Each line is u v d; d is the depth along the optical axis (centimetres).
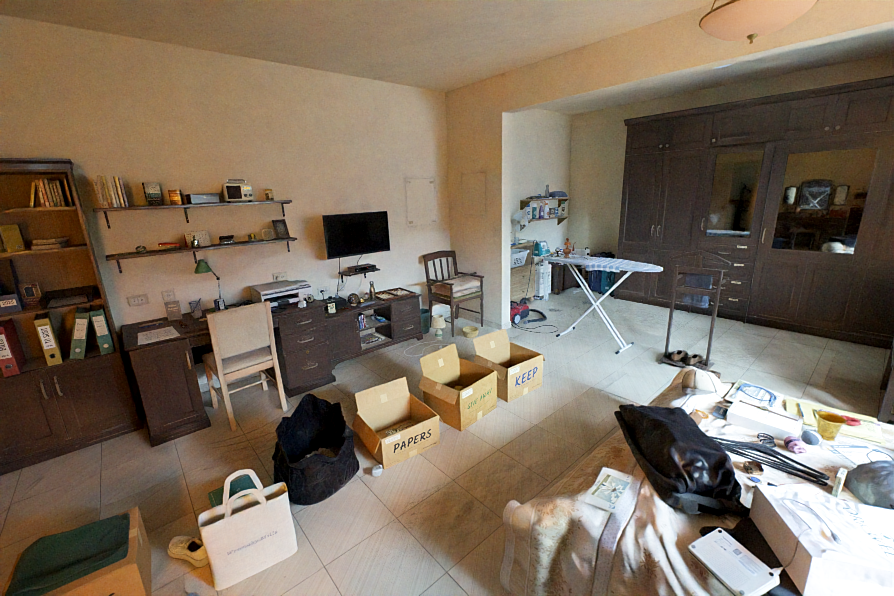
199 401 284.2
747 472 155.8
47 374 251.1
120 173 282.8
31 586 138.5
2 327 234.5
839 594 101.8
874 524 115.8
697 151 459.0
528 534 142.4
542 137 593.6
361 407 264.1
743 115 420.5
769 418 181.8
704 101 496.0
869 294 377.5
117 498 222.7
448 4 245.0
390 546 185.7
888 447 167.6
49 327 250.4
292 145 357.7
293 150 359.0
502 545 183.9
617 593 122.8
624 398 307.2
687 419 167.6
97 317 264.2
